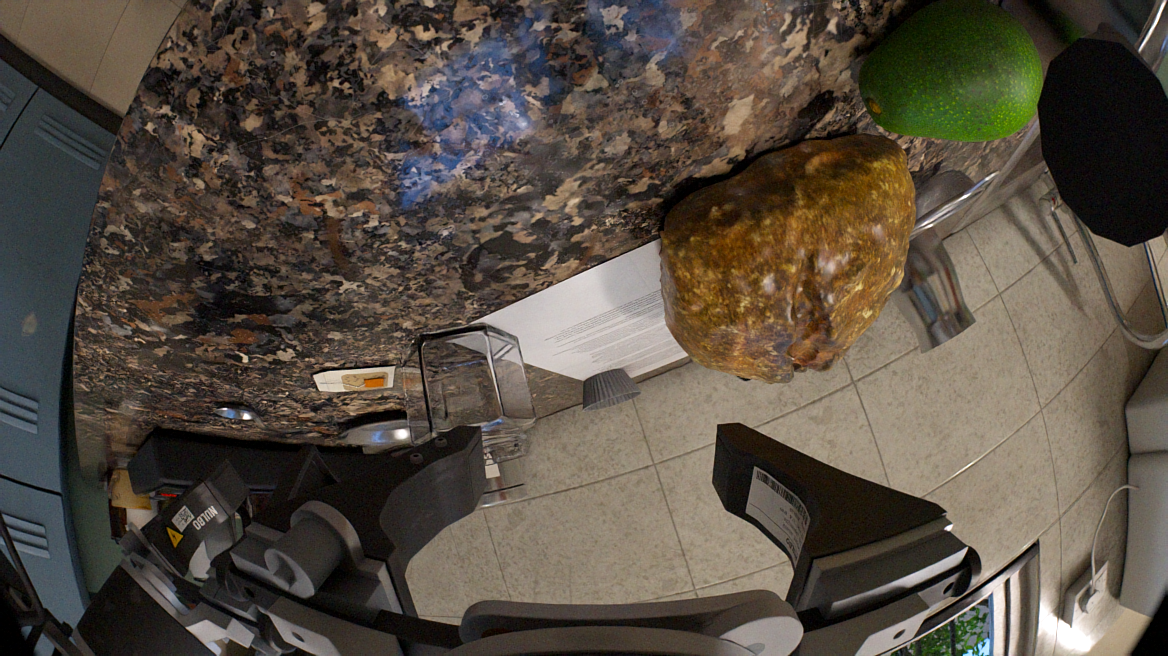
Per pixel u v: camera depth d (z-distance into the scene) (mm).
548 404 536
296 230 122
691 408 541
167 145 68
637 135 137
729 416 519
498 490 478
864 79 110
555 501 570
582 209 168
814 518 80
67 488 273
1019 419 332
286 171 99
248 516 529
